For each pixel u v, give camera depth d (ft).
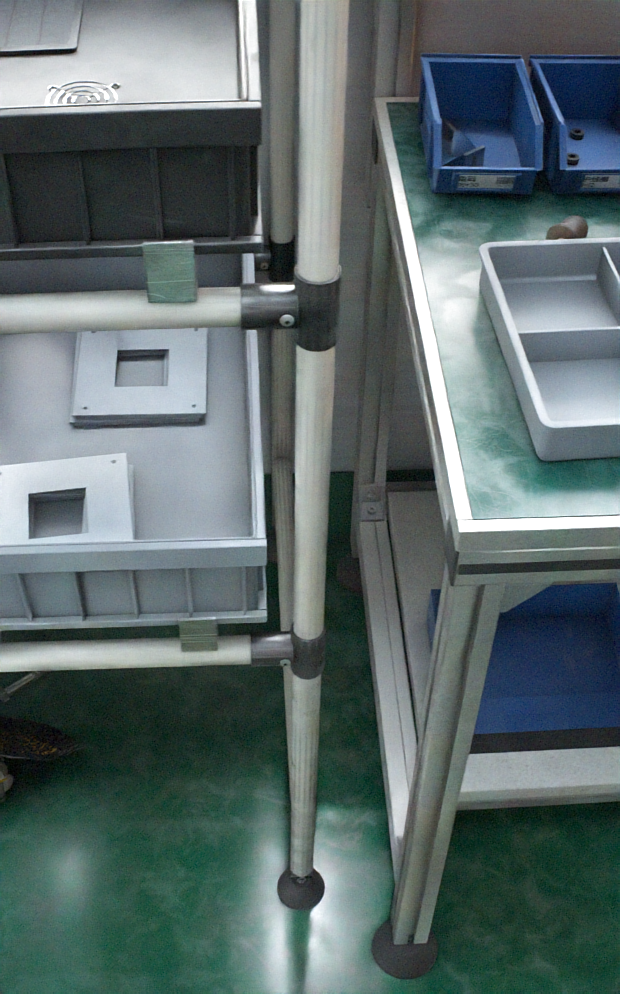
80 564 3.410
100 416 4.155
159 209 2.615
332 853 5.151
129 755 5.465
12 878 5.048
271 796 5.334
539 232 3.792
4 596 3.554
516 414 3.221
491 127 4.198
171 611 3.654
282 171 4.642
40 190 2.580
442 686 3.405
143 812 5.272
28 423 4.175
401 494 5.661
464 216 3.844
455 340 3.425
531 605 5.106
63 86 3.119
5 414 4.200
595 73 4.121
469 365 3.353
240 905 4.986
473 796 4.643
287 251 4.909
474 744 4.749
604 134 4.185
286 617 5.121
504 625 5.139
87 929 4.902
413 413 5.733
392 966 4.771
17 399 4.245
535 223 3.825
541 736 4.772
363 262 5.095
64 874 5.066
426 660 5.028
